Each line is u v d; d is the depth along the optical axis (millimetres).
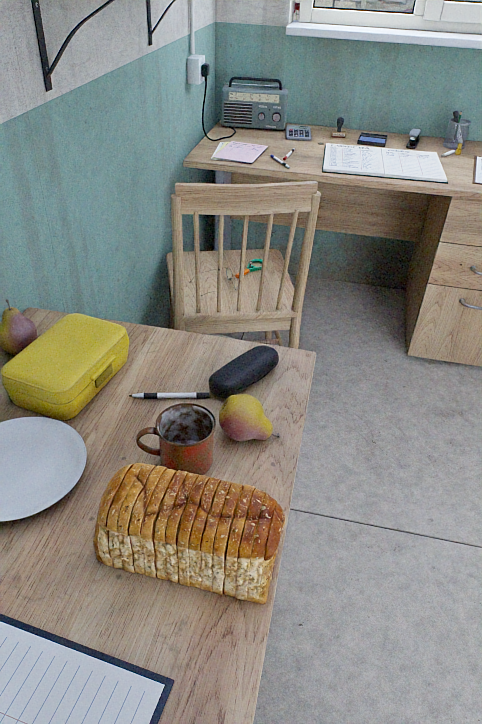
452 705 1266
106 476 821
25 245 1135
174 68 1846
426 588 1492
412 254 2594
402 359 2303
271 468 845
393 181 1865
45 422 881
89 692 584
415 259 2470
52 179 1197
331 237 2677
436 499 1731
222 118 2284
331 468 1817
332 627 1399
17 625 639
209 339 1106
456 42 2034
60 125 1194
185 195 1408
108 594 676
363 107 2304
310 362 1058
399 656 1348
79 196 1331
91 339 966
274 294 1803
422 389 2153
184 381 1000
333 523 1647
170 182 1995
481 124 2248
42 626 642
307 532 1619
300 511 1682
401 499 1726
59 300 1315
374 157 2022
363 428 1970
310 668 1319
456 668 1330
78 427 899
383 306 2630
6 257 1076
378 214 2396
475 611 1446
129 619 653
